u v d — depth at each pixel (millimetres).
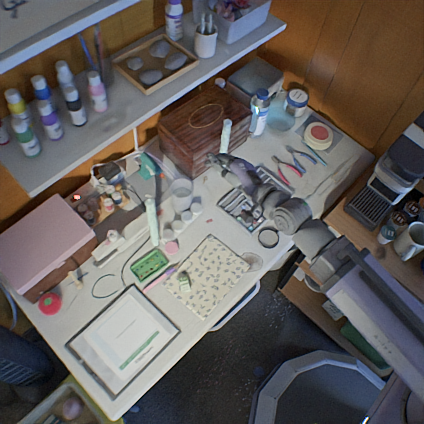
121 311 1094
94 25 902
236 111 1266
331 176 1363
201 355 1765
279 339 1819
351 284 733
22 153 841
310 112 1500
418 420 742
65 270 1103
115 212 1247
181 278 1138
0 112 872
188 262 1182
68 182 1234
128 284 1140
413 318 680
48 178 815
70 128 880
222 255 1199
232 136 1289
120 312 1092
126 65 981
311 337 1831
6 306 1442
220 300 1132
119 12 930
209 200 1288
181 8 970
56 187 1206
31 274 1007
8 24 543
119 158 1356
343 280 736
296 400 1464
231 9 1101
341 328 1722
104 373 1016
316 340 1825
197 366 1742
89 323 1075
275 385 1515
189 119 1237
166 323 1088
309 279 1831
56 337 1057
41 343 1724
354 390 1491
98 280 1139
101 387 1000
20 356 1250
